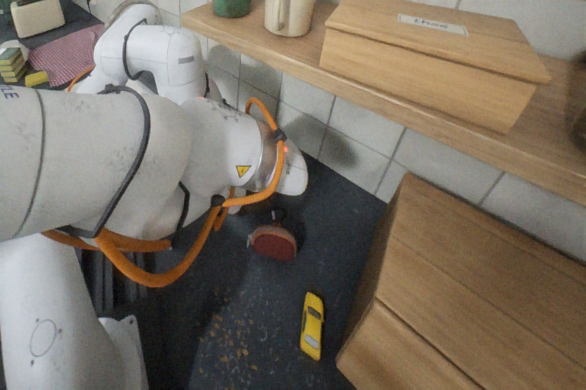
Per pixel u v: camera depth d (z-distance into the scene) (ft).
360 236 1.548
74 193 0.407
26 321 0.658
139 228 0.553
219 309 1.293
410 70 0.799
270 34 1.324
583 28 0.894
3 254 0.796
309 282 1.366
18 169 0.352
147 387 0.991
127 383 0.888
